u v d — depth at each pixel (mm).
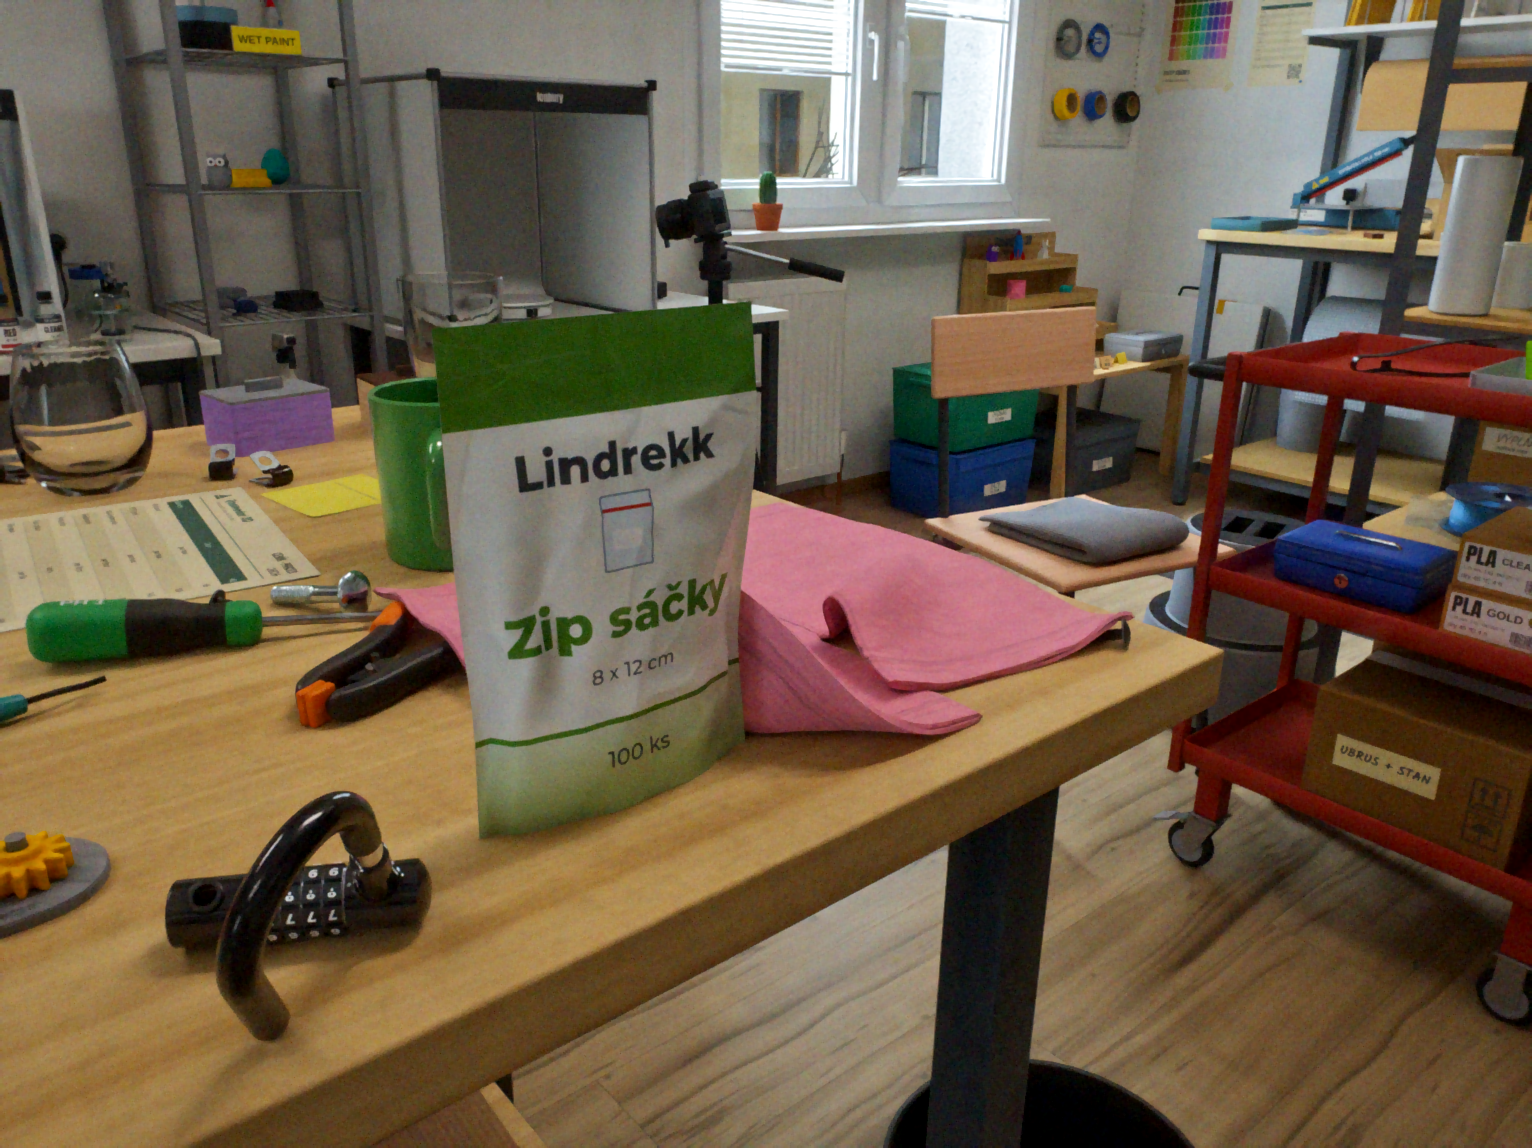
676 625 422
